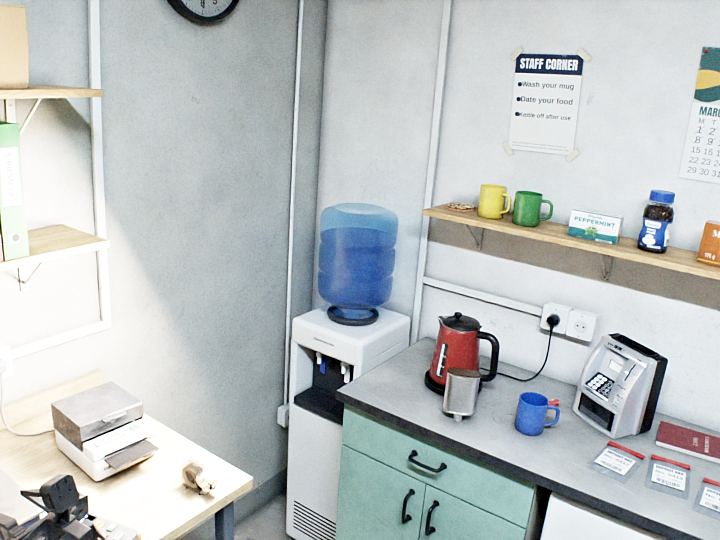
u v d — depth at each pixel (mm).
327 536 2297
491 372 1829
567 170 1849
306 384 2287
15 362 1549
